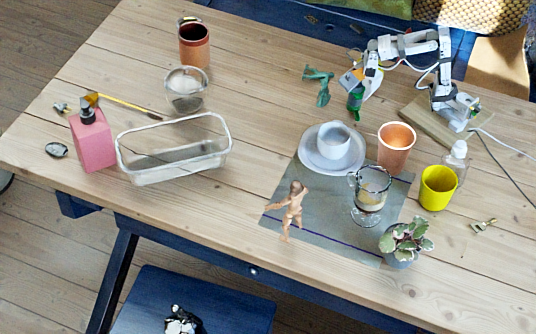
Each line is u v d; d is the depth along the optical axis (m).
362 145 1.793
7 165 1.774
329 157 1.755
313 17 2.584
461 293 1.562
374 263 1.604
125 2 2.158
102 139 1.687
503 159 1.801
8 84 2.993
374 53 1.719
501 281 1.584
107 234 2.539
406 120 1.878
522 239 1.652
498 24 2.456
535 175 1.771
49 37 3.180
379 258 1.613
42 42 3.158
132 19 2.110
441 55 1.707
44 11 3.289
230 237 1.641
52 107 1.884
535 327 1.514
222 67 1.990
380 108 1.903
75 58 2.002
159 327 1.827
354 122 1.870
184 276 1.921
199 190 1.723
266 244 1.631
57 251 2.492
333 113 1.889
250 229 1.656
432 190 1.627
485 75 2.417
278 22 2.576
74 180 1.735
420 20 2.577
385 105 1.910
